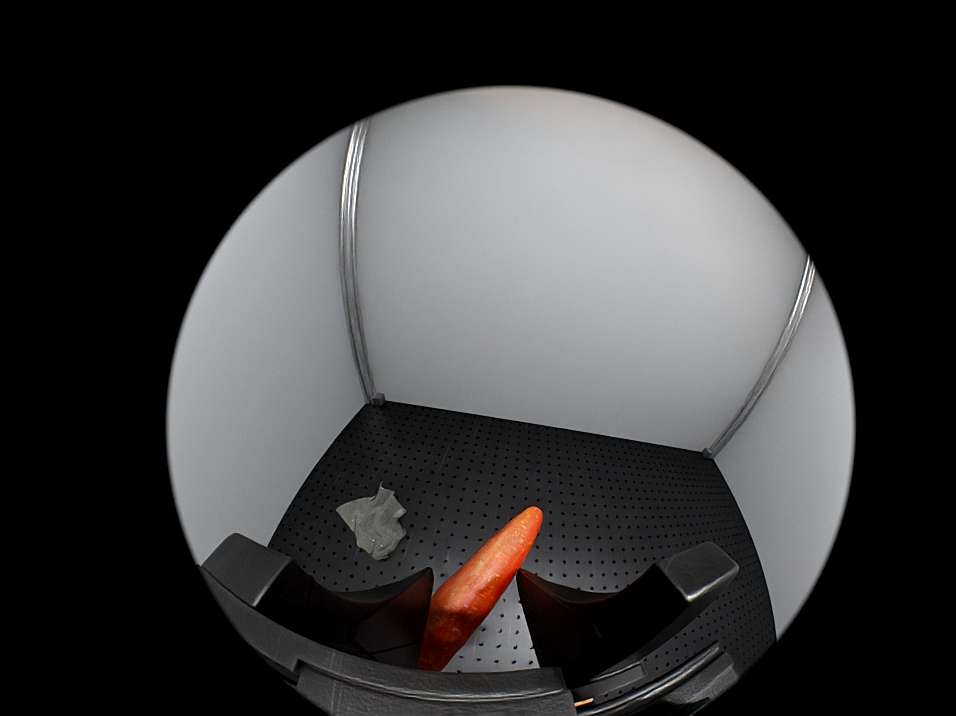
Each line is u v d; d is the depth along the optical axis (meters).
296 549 0.244
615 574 0.322
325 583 0.224
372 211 0.262
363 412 0.545
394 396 0.586
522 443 0.545
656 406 0.528
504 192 0.254
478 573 0.108
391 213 0.272
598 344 0.442
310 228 0.192
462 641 0.084
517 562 0.118
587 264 0.335
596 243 0.304
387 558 0.292
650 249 0.288
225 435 0.153
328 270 0.291
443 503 0.393
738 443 0.496
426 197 0.257
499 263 0.352
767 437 0.378
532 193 0.253
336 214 0.228
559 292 0.380
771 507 0.317
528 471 0.482
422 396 0.578
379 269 0.354
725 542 0.354
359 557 0.279
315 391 0.364
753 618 0.177
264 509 0.230
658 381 0.479
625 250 0.302
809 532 0.164
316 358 0.346
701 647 0.175
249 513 0.192
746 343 0.353
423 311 0.423
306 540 0.265
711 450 0.600
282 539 0.244
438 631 0.080
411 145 0.165
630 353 0.444
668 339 0.405
